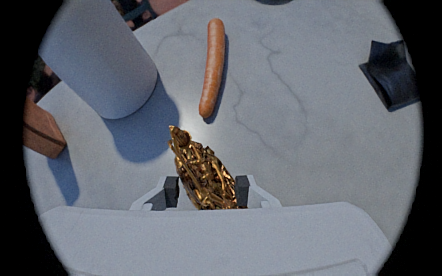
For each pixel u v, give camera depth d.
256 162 0.254
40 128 0.248
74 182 0.272
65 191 0.268
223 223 0.090
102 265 0.064
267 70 0.307
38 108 0.286
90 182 0.269
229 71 0.314
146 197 0.116
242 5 0.374
